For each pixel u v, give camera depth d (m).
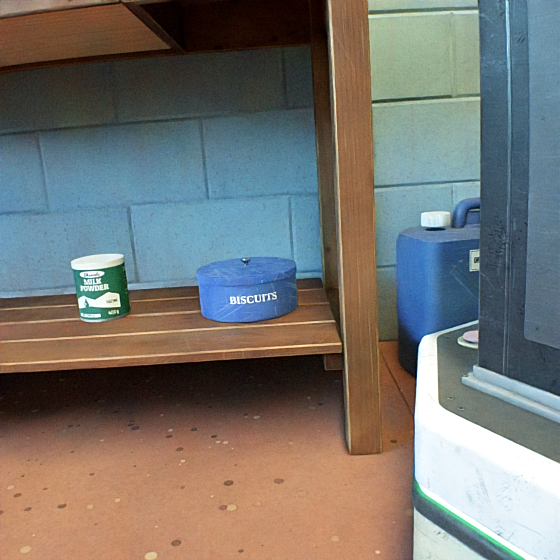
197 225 1.366
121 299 1.105
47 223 1.370
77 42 1.017
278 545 0.717
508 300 0.515
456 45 1.266
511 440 0.453
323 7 1.128
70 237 1.377
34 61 1.155
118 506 0.822
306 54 1.275
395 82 1.286
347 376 0.885
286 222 1.362
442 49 1.268
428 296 1.085
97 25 0.904
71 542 0.743
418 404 0.543
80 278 1.076
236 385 1.229
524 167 0.475
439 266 1.063
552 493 0.397
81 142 1.325
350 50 0.775
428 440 0.511
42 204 1.360
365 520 0.754
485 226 0.523
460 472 0.480
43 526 0.779
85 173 1.342
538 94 0.447
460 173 1.332
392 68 1.279
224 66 1.283
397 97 1.294
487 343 0.544
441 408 0.520
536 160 0.461
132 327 1.040
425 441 0.515
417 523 0.546
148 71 1.287
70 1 0.768
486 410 0.507
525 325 0.499
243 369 1.317
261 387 1.209
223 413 1.100
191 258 1.385
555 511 0.395
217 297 1.020
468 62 1.274
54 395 1.244
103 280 1.074
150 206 1.359
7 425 1.107
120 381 1.299
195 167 1.336
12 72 1.289
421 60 1.275
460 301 1.085
